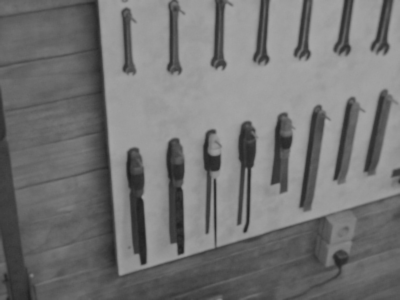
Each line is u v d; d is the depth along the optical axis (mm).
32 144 1370
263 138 1547
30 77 1286
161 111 1391
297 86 1498
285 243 1869
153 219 1554
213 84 1404
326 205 1771
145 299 1771
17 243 1227
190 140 1465
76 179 1463
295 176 1661
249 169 1538
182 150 1435
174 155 1434
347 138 1623
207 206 1599
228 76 1408
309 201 1700
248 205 1591
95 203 1521
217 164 1482
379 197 1841
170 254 1642
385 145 1729
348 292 2131
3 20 1204
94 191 1501
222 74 1399
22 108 1320
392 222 2013
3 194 1090
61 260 1578
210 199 1590
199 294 1846
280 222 1736
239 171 1576
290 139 1530
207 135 1476
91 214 1536
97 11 1221
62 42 1271
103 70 1285
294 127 1492
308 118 1567
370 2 1446
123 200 1486
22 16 1214
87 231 1560
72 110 1362
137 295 1750
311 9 1376
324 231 1860
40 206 1465
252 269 1876
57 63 1292
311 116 1567
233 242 1781
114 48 1266
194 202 1575
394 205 1974
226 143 1511
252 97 1465
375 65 1556
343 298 2139
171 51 1319
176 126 1428
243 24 1350
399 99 1653
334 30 1450
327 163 1680
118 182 1451
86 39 1287
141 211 1480
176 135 1442
